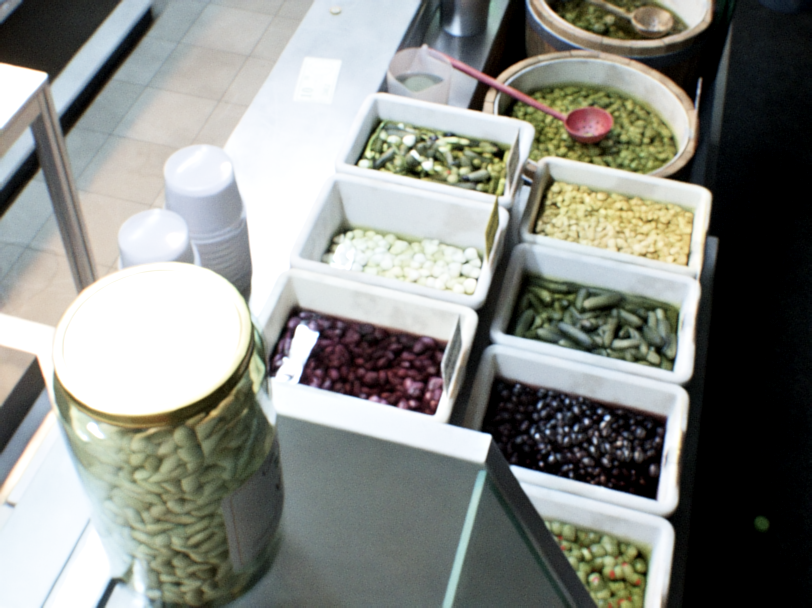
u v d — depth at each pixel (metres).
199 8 3.660
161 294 0.707
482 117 1.755
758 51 3.606
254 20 3.622
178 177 1.411
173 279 0.716
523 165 1.676
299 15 3.653
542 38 2.248
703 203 1.720
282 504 0.811
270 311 1.447
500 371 1.512
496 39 2.200
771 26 3.714
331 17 2.013
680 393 1.451
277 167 1.711
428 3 2.135
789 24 3.727
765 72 3.523
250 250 1.515
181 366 0.666
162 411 0.641
